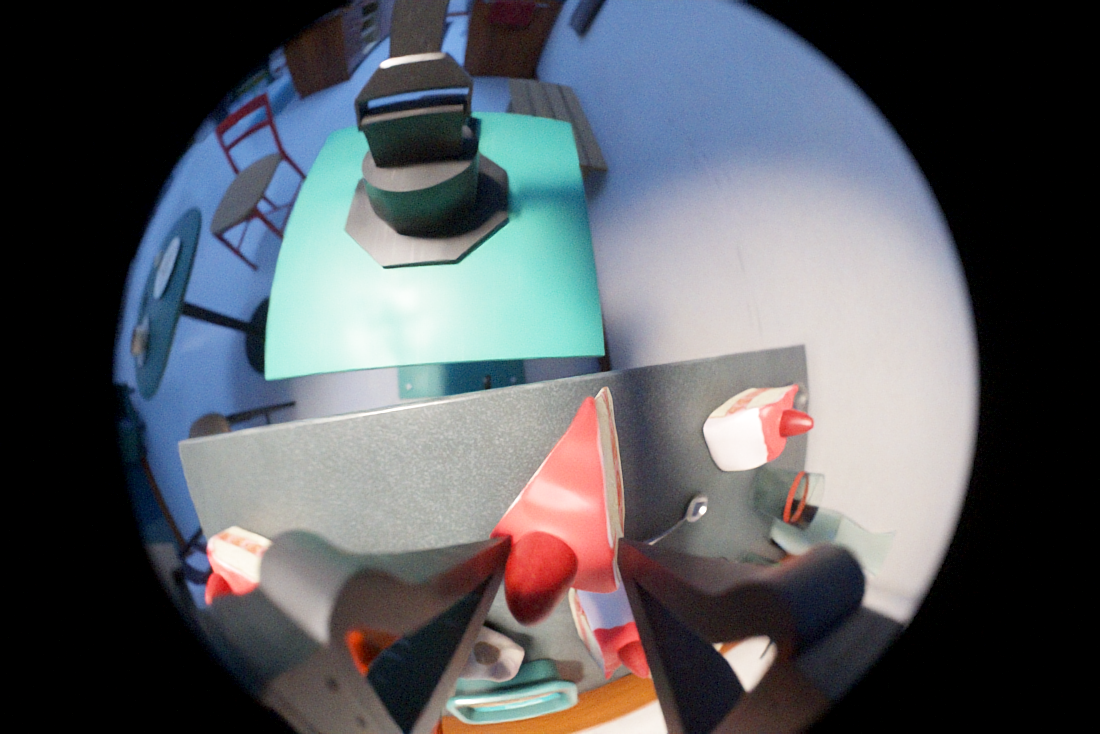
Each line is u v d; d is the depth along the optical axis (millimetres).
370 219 219
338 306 221
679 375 217
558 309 290
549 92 679
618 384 199
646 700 156
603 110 658
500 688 136
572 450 80
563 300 291
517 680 148
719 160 372
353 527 142
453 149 167
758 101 178
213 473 93
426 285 250
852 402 241
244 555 75
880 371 178
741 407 200
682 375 218
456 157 177
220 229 303
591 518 78
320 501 135
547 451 183
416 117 116
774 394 193
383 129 115
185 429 479
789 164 221
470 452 168
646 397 206
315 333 213
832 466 279
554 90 686
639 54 334
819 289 276
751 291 433
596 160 726
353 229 214
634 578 60
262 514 114
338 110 710
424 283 249
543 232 285
